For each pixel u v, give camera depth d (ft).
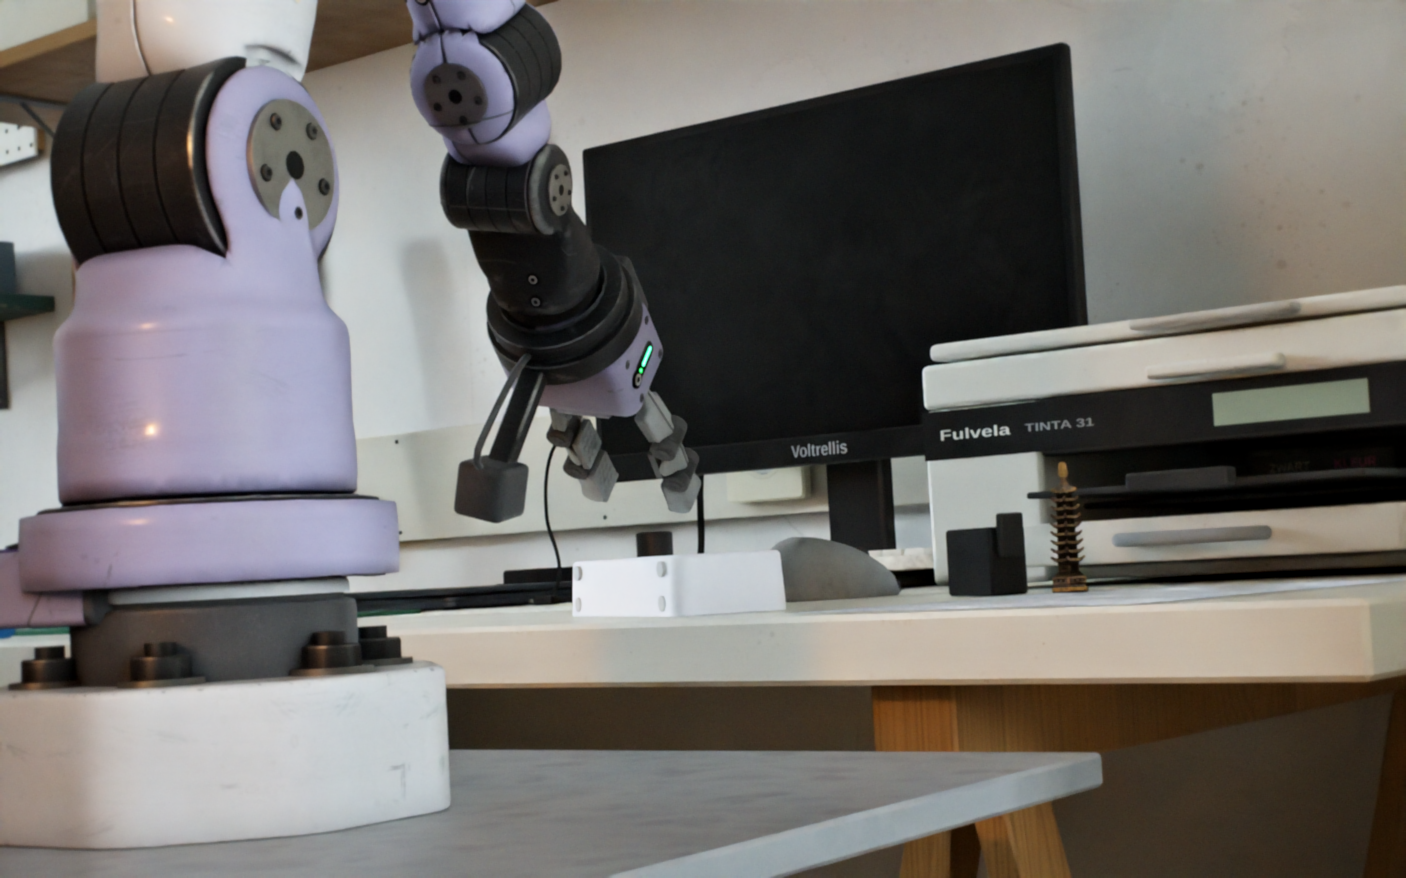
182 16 2.215
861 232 5.363
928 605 3.211
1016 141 5.080
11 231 8.648
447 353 7.028
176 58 2.222
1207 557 3.776
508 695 6.831
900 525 5.881
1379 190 5.030
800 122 5.489
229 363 2.145
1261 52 5.223
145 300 2.157
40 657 2.184
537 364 3.067
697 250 5.702
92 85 2.283
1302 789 5.133
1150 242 5.407
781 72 6.162
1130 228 5.444
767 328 5.549
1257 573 4.556
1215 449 4.688
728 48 6.288
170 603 2.139
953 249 5.189
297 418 2.184
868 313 5.346
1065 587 3.537
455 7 2.734
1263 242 5.214
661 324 5.779
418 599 5.567
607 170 5.911
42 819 2.062
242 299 2.171
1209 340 3.926
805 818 1.976
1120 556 3.883
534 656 3.367
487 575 6.897
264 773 2.042
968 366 4.257
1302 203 5.151
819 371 5.441
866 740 5.944
